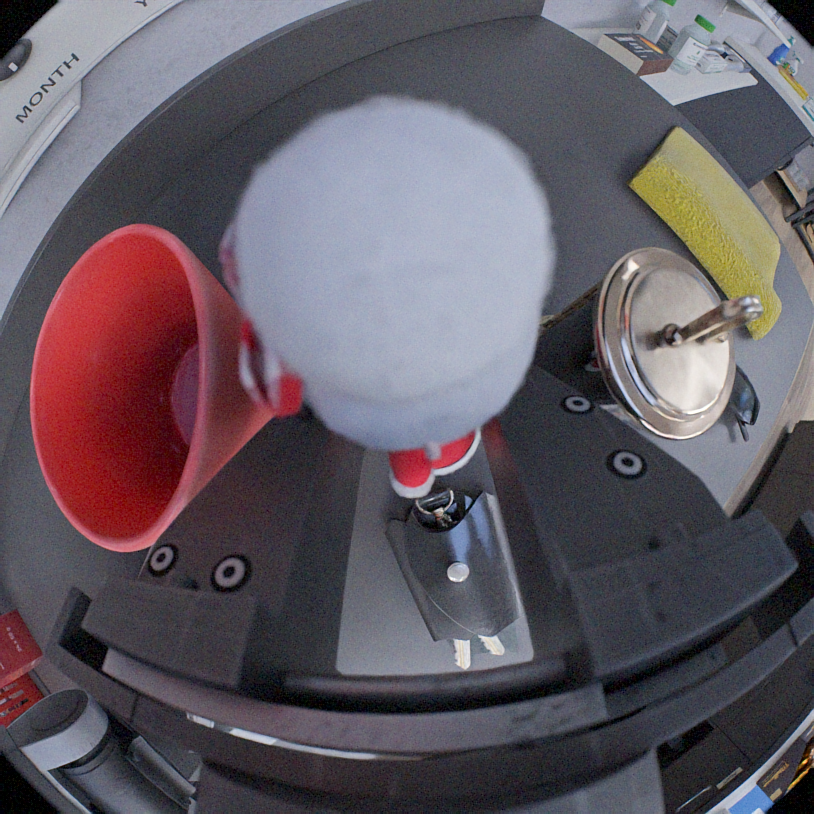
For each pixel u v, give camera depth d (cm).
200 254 17.6
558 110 17.3
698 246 15.5
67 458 8.9
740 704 34.5
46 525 17.6
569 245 17.0
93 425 10.9
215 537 5.4
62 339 8.9
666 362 6.8
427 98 17.5
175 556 5.0
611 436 6.2
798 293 16.4
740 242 14.3
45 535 17.6
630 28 21.8
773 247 15.9
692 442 16.5
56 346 8.7
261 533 5.4
